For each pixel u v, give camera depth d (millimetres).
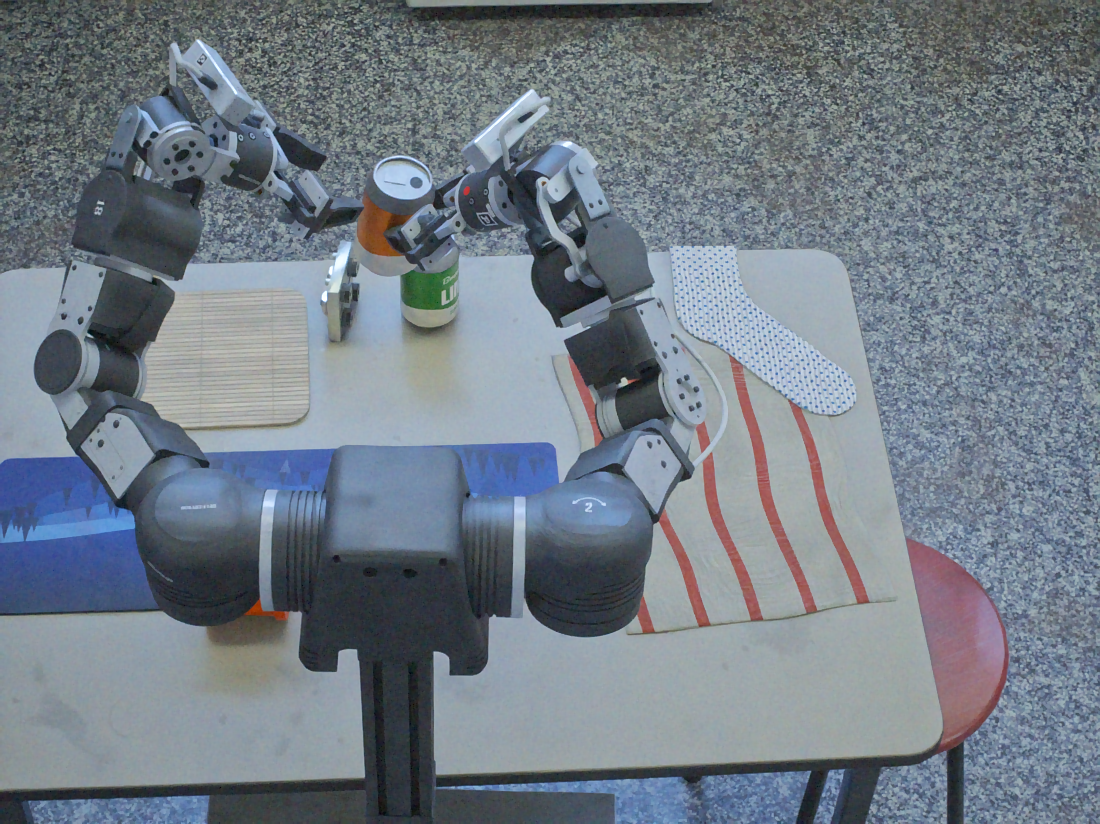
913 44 4074
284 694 2253
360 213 2153
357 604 1786
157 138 1920
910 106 3965
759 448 2482
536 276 2027
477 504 1812
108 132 3840
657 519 1895
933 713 2269
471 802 2489
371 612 1794
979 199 3821
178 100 1939
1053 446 3475
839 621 2338
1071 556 3339
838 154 3877
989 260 3728
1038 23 4130
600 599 1803
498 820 2476
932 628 2679
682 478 1968
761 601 2349
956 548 3340
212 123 1993
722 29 4077
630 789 3054
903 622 2340
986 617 2700
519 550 1789
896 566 2386
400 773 2036
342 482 1788
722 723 2252
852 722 2259
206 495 1798
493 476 2439
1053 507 3397
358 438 2469
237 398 2493
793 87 3984
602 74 3984
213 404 2486
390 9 4076
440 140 3858
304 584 1792
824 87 3987
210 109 3887
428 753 2010
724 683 2283
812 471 2464
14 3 4051
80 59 3958
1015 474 3436
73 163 3788
